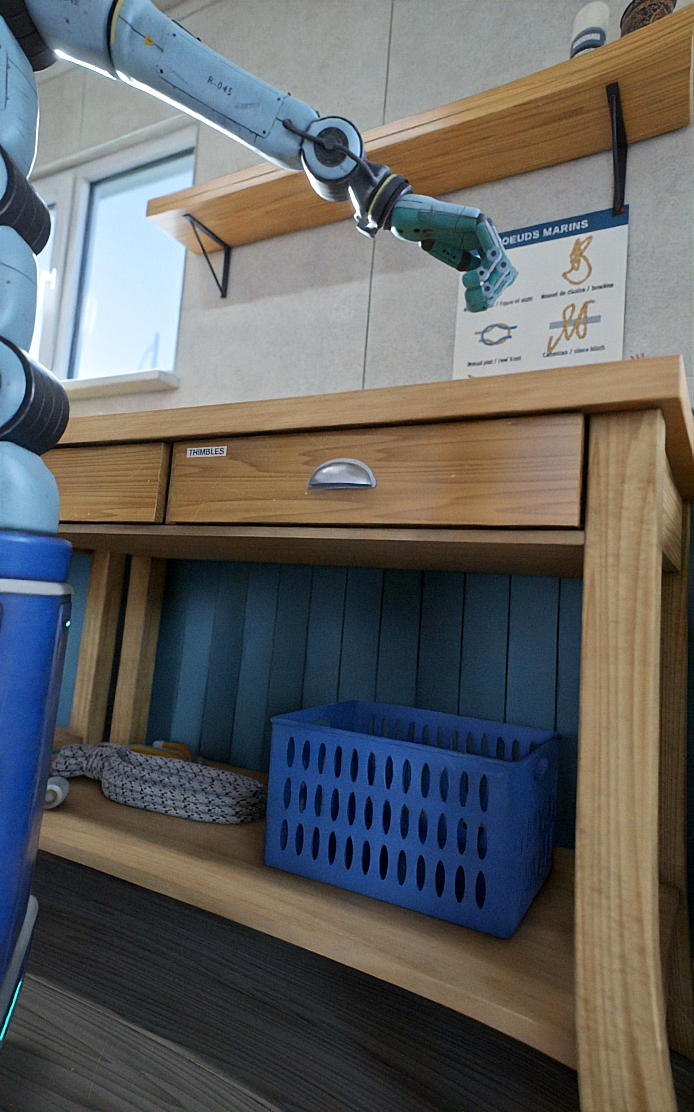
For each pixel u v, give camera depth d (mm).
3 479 720
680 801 1106
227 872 998
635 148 1388
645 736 654
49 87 2441
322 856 987
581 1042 650
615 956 643
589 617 693
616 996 640
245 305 1857
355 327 1667
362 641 1530
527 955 831
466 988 749
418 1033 1026
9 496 723
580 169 1439
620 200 1378
